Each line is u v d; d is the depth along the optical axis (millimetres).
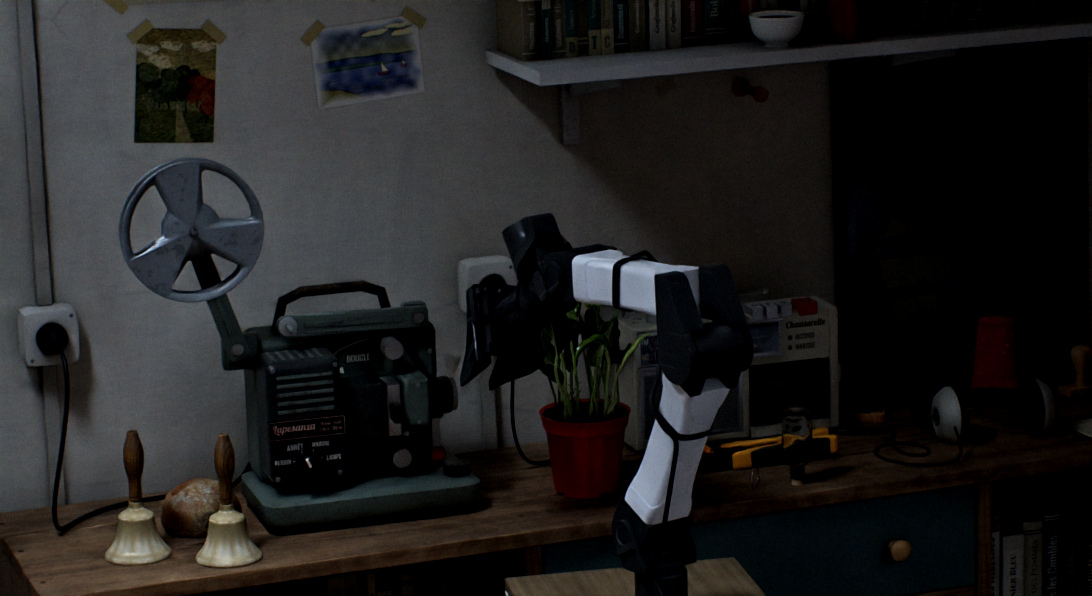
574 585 3918
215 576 3869
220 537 3901
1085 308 4656
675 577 3725
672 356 3585
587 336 4130
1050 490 4494
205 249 3930
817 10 4259
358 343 4065
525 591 3901
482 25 4252
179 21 4105
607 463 4124
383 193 4253
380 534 4007
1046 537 4341
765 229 4463
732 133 4414
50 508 4156
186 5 4104
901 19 4280
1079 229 4629
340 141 4216
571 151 4335
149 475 4220
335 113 4205
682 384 3580
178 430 4221
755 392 4348
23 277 4104
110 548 3944
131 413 4194
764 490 4144
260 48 4151
